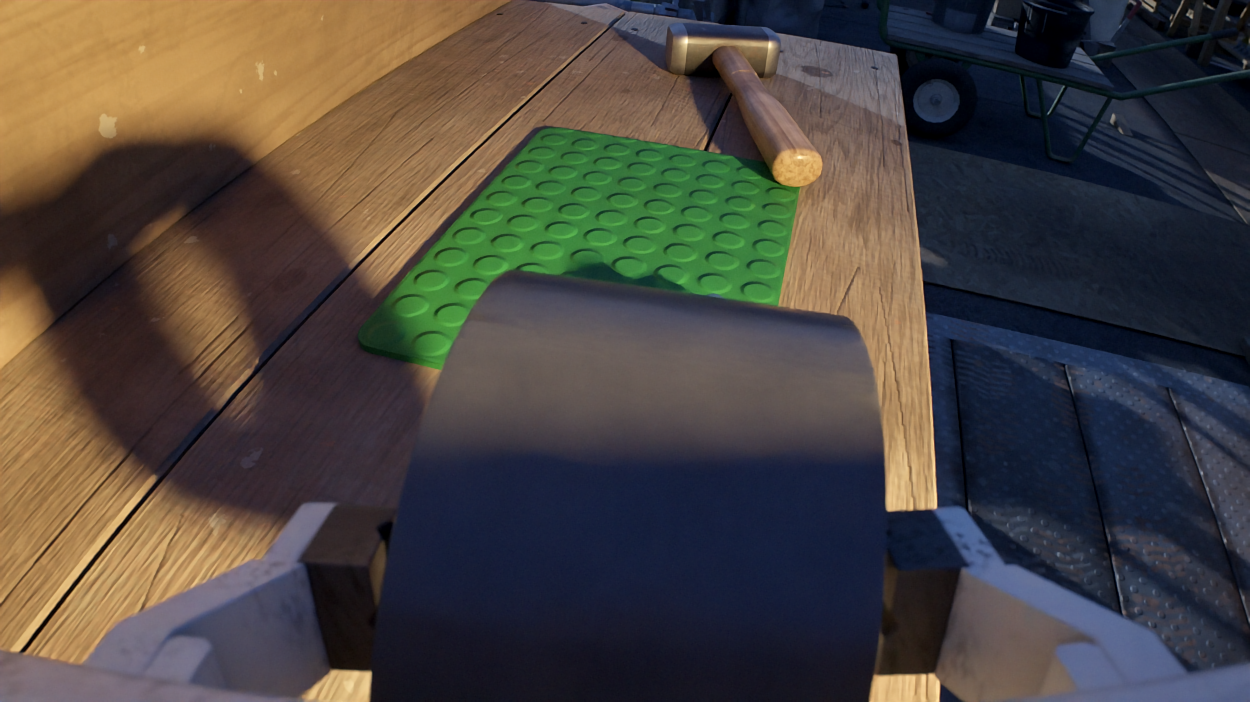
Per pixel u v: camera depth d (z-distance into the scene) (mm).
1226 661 1120
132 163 383
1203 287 2115
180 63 399
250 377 336
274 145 509
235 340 351
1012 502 1411
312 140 531
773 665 83
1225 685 54
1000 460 1499
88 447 289
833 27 3991
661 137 562
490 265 407
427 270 400
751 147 559
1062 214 2399
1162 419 1626
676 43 649
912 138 2804
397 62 646
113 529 261
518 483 91
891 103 664
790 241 455
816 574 87
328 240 425
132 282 383
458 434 94
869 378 105
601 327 109
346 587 89
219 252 410
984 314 1910
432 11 682
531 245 425
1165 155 3030
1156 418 1628
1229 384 1750
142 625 72
